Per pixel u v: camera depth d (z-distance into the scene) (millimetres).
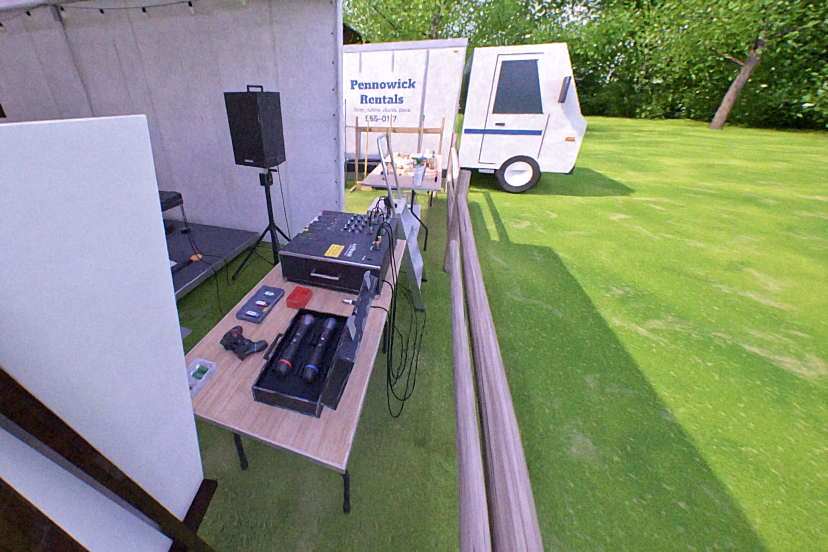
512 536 533
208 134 2942
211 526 1109
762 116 14894
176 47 2668
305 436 724
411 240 2429
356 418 765
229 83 2649
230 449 1352
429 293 2421
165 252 447
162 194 2102
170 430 549
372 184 2782
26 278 265
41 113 3570
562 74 4096
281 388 812
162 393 503
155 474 525
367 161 5440
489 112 4549
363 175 5640
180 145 3109
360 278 1193
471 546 807
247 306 1173
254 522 1118
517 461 637
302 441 713
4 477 275
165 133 3106
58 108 3444
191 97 2831
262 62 2484
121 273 370
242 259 2959
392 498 1183
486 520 872
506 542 527
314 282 1282
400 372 1725
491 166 4847
